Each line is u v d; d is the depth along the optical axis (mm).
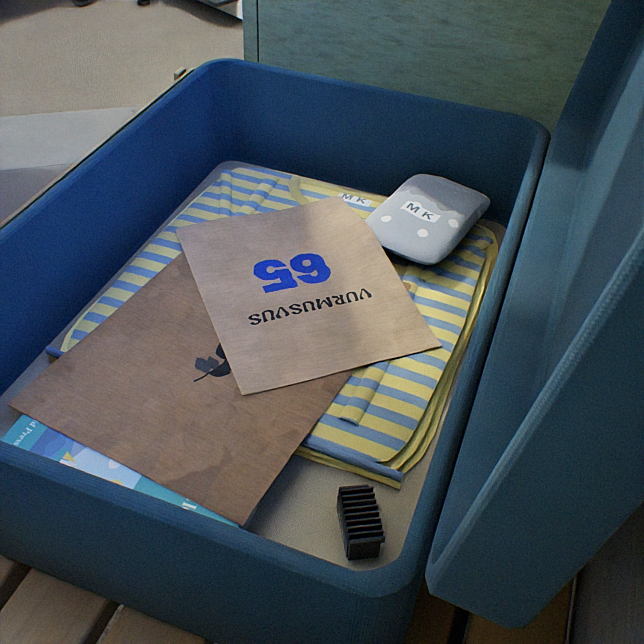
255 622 393
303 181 757
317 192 744
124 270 668
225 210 711
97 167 598
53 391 531
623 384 203
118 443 499
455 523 348
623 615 357
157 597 420
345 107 728
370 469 502
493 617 305
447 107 691
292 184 749
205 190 755
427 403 546
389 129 726
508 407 404
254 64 739
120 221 654
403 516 491
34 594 456
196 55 2118
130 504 363
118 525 378
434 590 308
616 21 592
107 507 369
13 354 560
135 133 638
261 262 649
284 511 490
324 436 517
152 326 588
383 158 750
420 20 712
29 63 2039
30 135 1236
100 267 643
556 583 273
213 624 415
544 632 450
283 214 710
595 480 231
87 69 2025
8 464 380
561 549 259
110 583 432
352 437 517
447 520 349
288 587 353
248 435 508
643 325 188
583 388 209
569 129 639
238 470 486
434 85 748
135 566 403
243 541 349
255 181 756
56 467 376
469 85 735
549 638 447
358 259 647
